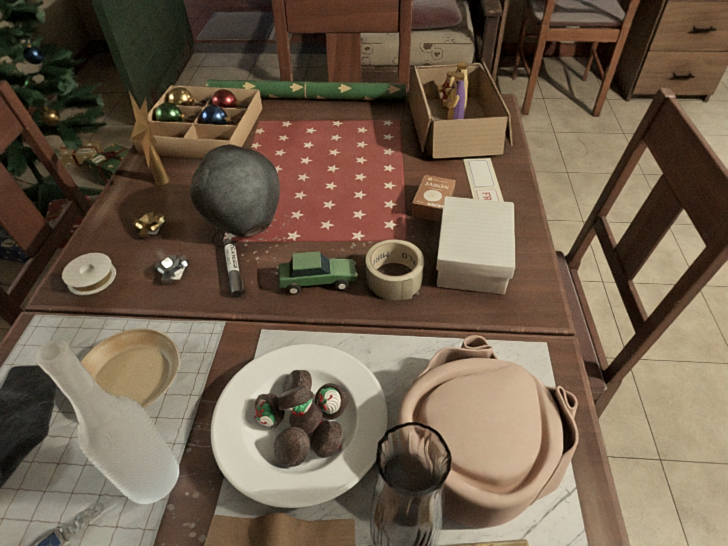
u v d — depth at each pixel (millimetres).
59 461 680
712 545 1281
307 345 755
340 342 797
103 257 910
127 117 2753
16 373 770
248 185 873
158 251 948
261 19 3590
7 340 819
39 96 1789
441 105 1269
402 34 1452
